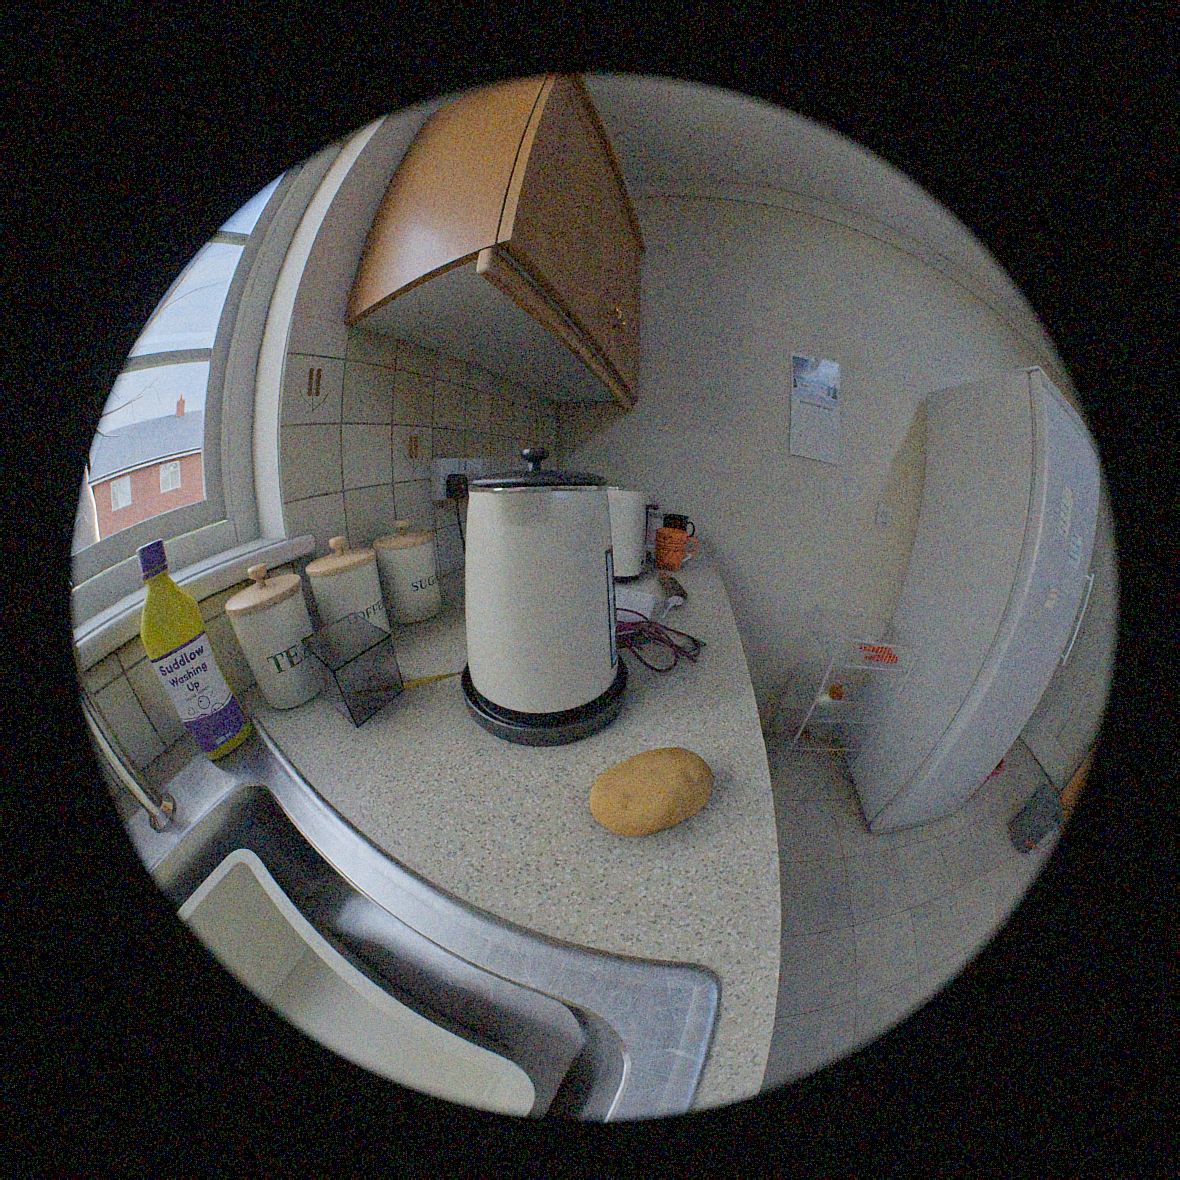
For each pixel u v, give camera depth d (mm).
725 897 122
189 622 109
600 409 1047
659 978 75
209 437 179
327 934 92
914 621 780
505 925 105
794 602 1101
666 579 646
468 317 345
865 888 474
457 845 154
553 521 209
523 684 240
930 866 390
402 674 327
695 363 885
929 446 629
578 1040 70
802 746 1221
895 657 758
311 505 315
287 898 73
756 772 219
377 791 178
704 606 553
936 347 450
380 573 415
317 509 327
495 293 286
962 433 431
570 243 279
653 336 881
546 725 260
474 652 256
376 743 224
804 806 906
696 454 1019
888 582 931
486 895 124
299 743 193
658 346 893
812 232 434
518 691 243
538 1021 88
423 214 154
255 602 184
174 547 155
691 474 1052
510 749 246
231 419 202
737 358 832
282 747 179
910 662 769
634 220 515
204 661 124
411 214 153
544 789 211
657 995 65
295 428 251
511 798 199
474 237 173
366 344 303
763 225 501
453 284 243
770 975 63
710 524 1099
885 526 866
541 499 199
